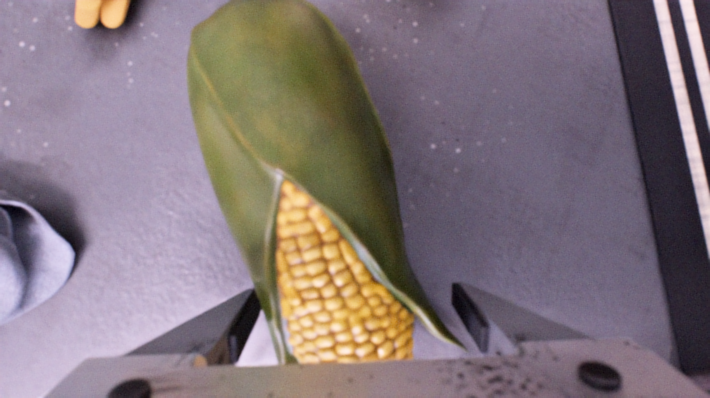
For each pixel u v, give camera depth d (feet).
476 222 0.545
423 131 0.560
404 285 0.366
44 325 0.508
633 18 0.588
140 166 0.541
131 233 0.528
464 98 0.569
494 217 0.547
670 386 0.199
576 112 0.572
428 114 0.564
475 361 0.224
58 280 0.510
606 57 0.585
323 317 0.351
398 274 0.365
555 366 0.218
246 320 0.385
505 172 0.556
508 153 0.560
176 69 0.562
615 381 0.195
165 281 0.521
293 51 0.371
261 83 0.352
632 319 0.533
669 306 0.535
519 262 0.539
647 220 0.553
